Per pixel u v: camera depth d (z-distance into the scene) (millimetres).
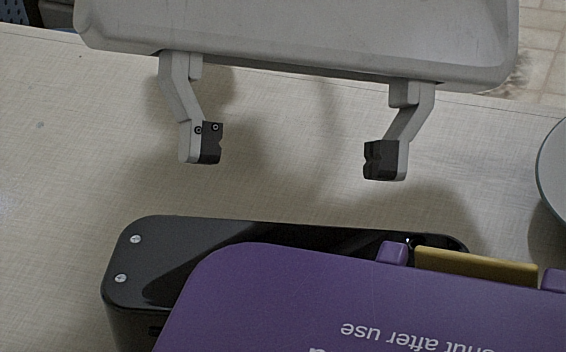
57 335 652
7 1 1937
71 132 757
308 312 480
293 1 610
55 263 686
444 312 474
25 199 722
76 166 736
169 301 603
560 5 2298
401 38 627
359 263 494
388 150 632
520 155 710
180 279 612
